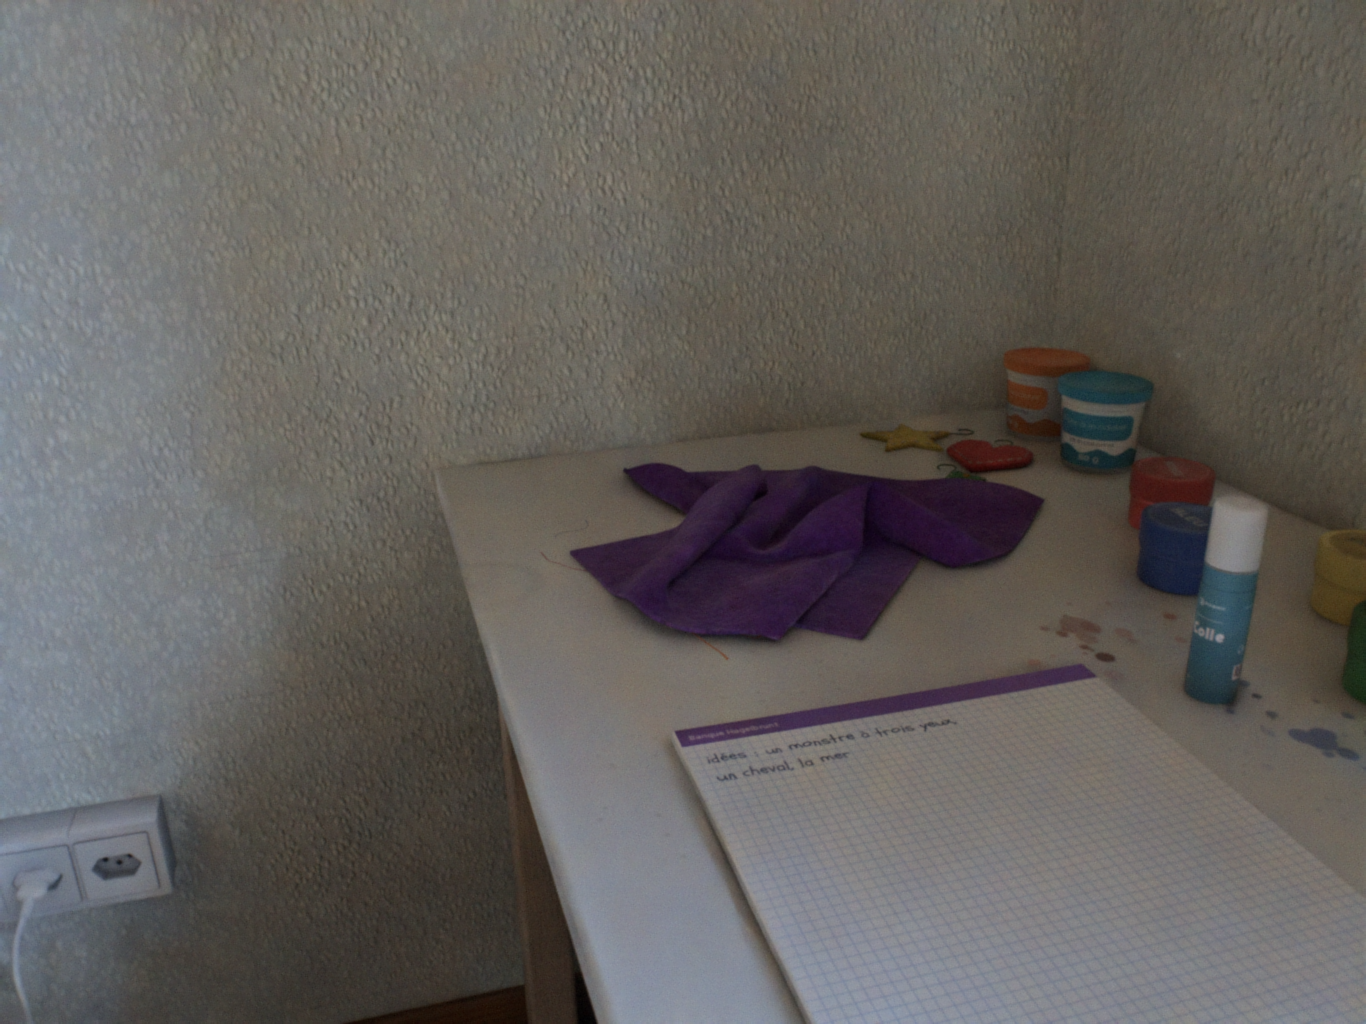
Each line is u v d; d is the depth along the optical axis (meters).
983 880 0.412
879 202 0.942
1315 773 0.479
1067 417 0.849
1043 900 0.401
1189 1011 0.350
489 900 1.065
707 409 0.961
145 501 0.851
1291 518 0.757
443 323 0.872
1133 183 0.904
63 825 0.892
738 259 0.924
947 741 0.499
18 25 0.723
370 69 0.796
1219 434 0.847
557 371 0.911
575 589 0.670
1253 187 0.784
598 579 0.678
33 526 0.832
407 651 0.955
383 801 0.997
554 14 0.819
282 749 0.952
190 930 0.984
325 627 0.927
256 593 0.900
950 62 0.919
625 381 0.931
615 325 0.912
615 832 0.452
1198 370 0.860
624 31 0.837
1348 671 0.539
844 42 0.888
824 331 0.968
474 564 0.706
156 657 0.893
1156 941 0.380
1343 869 0.420
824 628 0.611
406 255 0.846
